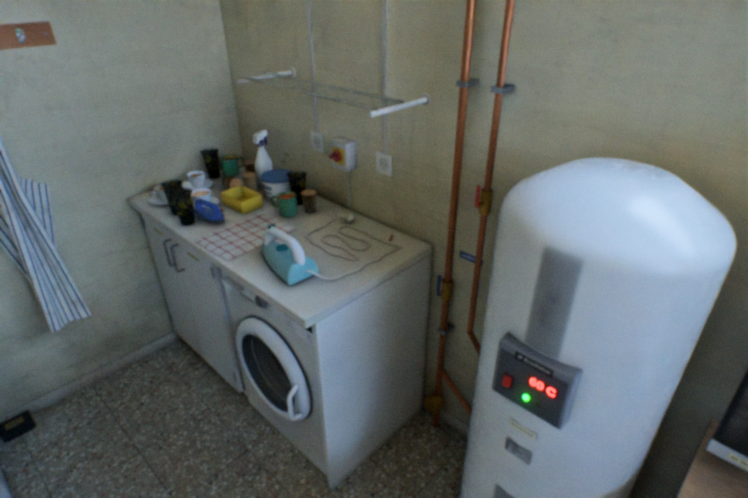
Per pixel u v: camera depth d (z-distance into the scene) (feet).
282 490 6.304
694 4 3.355
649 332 3.047
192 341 8.114
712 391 4.284
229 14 7.206
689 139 3.680
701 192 3.758
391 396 6.565
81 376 7.767
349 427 6.037
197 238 6.067
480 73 4.695
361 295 5.244
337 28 5.787
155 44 6.827
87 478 6.463
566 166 3.519
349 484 6.373
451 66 4.891
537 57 4.251
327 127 6.609
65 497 6.231
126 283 7.769
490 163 4.773
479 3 4.436
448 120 5.166
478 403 4.405
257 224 6.405
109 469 6.578
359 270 5.455
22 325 6.856
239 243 5.964
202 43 7.302
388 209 6.371
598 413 3.444
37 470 6.568
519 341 3.531
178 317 8.157
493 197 5.135
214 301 6.639
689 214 3.006
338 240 6.059
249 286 5.298
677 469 4.823
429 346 6.858
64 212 6.736
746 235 3.657
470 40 4.441
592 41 3.894
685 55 3.500
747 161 3.480
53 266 6.487
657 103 3.739
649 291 2.889
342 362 5.417
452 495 6.235
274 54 6.817
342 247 5.870
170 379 8.015
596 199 3.080
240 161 8.513
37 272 6.303
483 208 5.007
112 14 6.319
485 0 4.385
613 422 3.480
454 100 5.019
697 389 4.372
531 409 3.590
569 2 3.904
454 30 4.716
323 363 5.161
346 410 5.842
